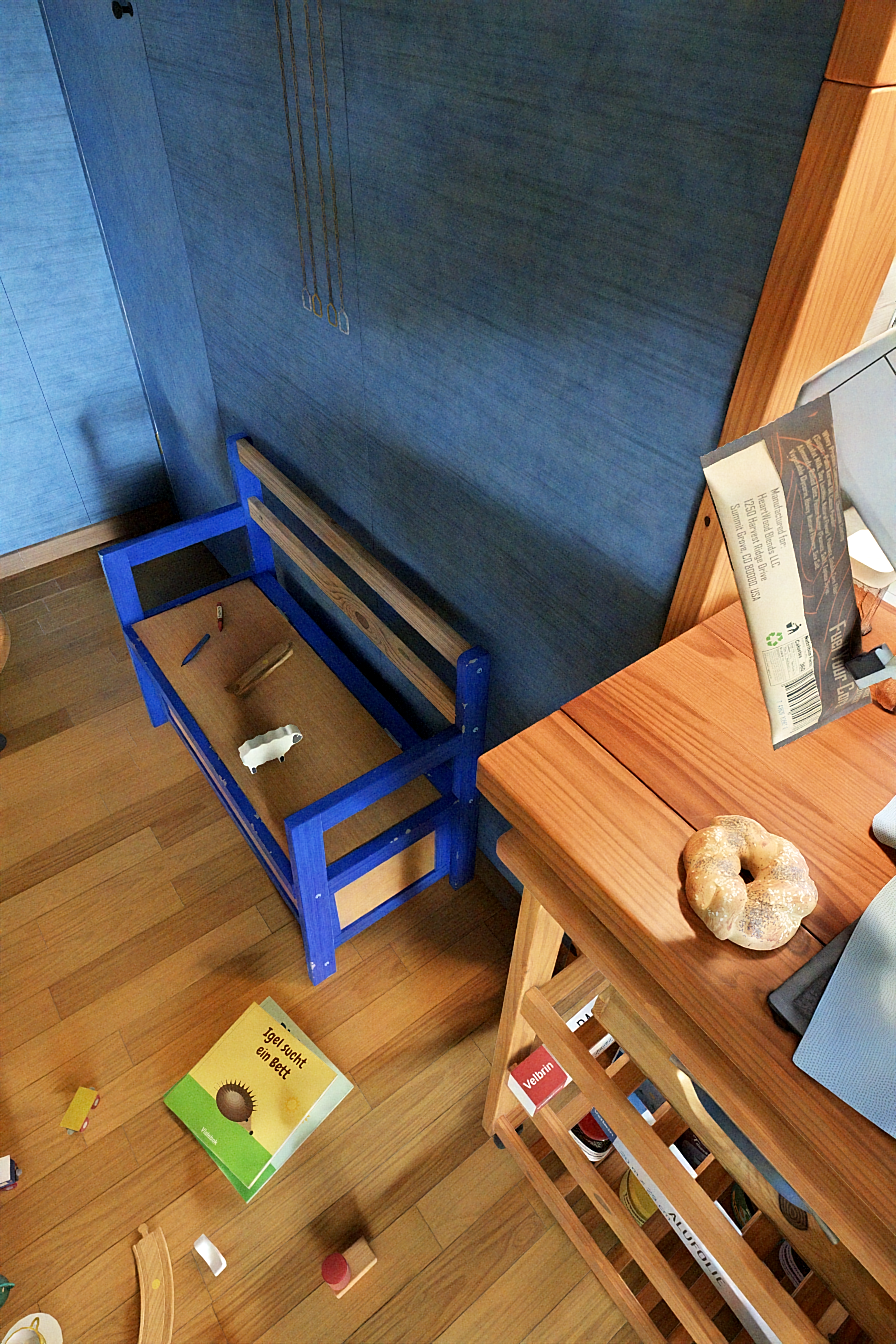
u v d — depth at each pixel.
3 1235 1.055
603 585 0.826
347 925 1.314
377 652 1.444
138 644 1.467
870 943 0.493
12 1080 1.196
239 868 1.470
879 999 0.468
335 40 0.802
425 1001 1.300
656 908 0.514
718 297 0.574
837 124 0.457
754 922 0.484
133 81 1.257
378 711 1.363
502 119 0.668
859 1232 0.434
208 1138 1.127
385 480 1.129
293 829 0.992
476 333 0.820
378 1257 1.050
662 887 0.525
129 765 1.637
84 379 1.918
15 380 1.824
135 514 2.205
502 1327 0.999
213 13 0.971
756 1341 0.763
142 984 1.308
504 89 0.652
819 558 0.355
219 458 1.733
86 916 1.393
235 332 1.351
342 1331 0.993
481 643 1.101
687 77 0.522
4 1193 1.090
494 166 0.698
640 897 0.520
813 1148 0.463
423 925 1.397
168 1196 1.094
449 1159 1.135
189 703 1.366
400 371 0.972
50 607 1.990
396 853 1.207
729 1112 0.491
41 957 1.337
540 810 0.568
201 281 1.379
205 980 1.316
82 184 1.677
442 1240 1.065
